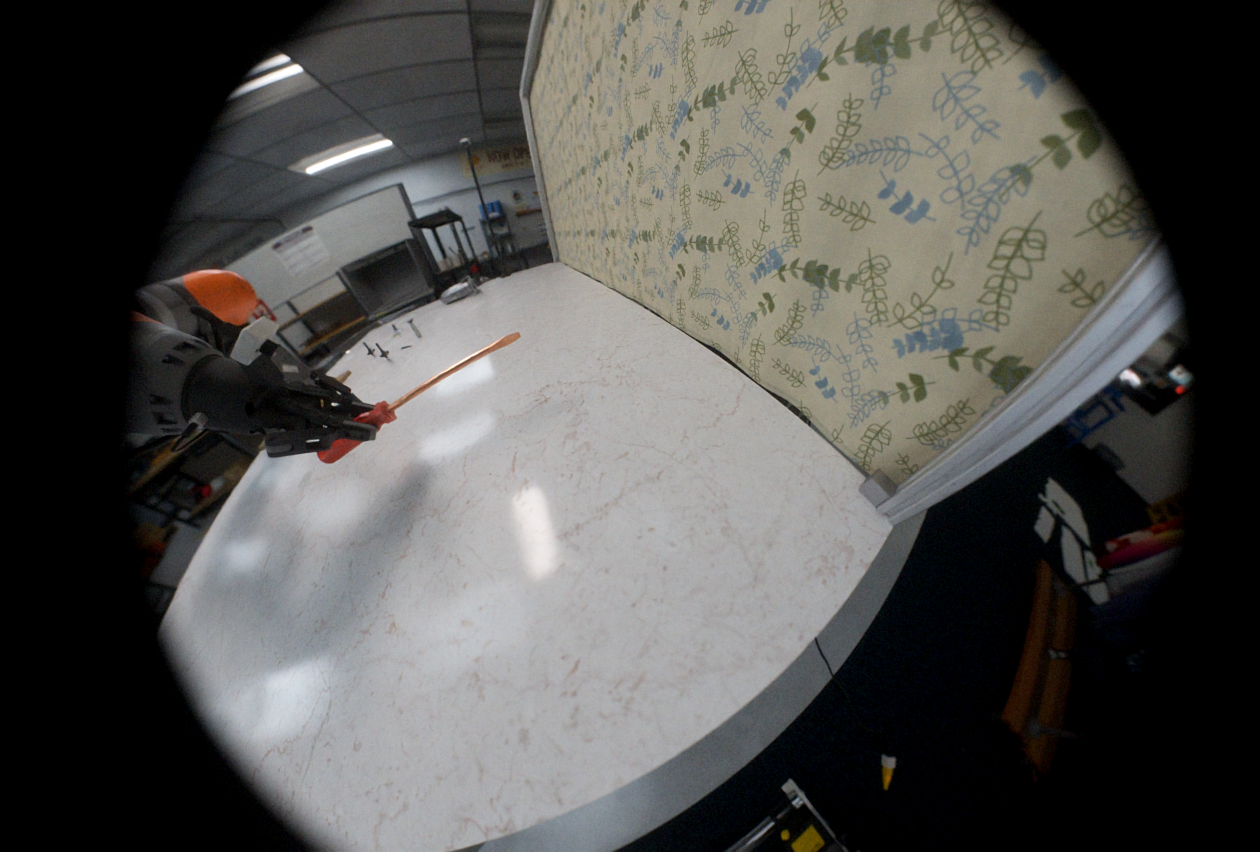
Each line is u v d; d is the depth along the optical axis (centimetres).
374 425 18.5
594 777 8.1
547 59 31.7
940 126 5.5
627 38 15.9
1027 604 49.7
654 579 18.0
